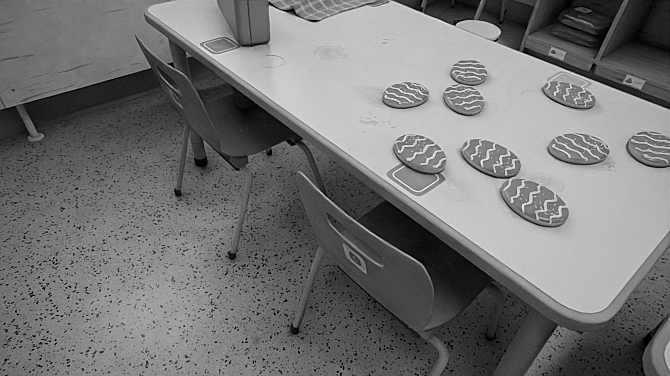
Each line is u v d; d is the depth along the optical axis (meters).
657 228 0.633
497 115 0.837
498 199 0.663
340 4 1.218
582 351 1.036
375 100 0.859
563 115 0.846
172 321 1.044
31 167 1.423
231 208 1.326
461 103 0.837
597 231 0.623
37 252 1.177
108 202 1.323
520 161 0.734
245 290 1.115
